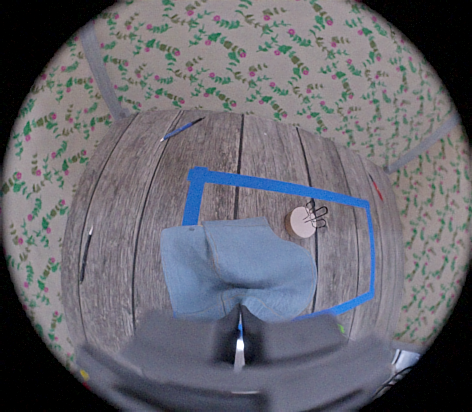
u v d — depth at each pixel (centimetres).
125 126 28.9
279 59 18.6
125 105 27.6
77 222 18.3
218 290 16.9
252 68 21.8
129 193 23.2
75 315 10.1
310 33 10.5
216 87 27.3
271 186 28.3
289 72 21.4
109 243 19.2
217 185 26.5
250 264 13.7
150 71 19.7
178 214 23.6
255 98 30.1
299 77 22.0
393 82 10.7
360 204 31.7
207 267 15.7
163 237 20.8
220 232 18.9
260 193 27.3
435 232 15.8
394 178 39.8
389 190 39.3
